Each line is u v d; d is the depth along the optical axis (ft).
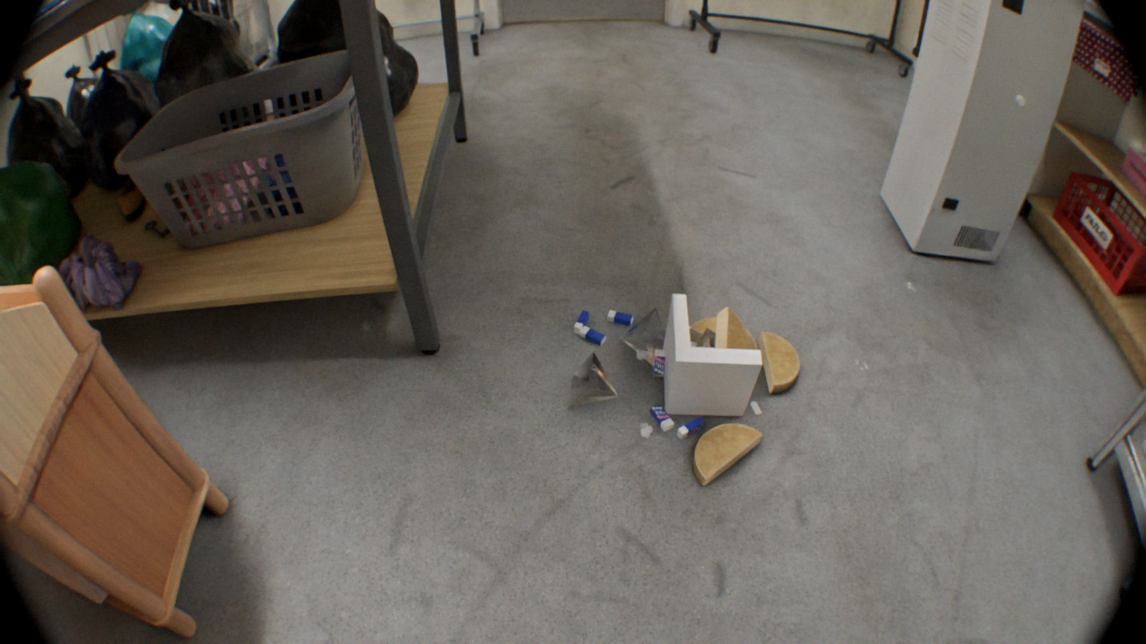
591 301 3.899
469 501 2.850
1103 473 2.585
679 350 2.933
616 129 5.736
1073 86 3.625
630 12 8.843
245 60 4.030
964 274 4.157
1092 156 3.481
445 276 4.096
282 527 2.668
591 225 4.514
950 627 2.132
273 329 3.729
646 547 2.663
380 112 2.357
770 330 3.697
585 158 5.285
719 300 3.903
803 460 2.981
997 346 3.544
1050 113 3.031
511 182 4.988
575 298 3.921
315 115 2.801
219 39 3.724
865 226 4.591
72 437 1.547
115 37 5.791
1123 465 2.228
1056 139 4.149
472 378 3.434
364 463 2.992
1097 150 3.634
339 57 3.604
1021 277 4.159
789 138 5.741
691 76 6.961
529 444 3.105
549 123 5.845
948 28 3.224
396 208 2.751
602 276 4.080
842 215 4.697
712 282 4.035
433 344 3.493
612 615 2.410
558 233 4.441
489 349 3.599
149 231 3.613
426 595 2.466
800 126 5.993
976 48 2.907
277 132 2.839
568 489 2.906
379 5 8.066
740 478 2.924
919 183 4.103
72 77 4.551
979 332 3.655
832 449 3.020
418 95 4.979
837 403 3.252
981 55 2.892
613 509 2.820
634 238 4.394
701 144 5.532
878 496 2.773
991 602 2.172
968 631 2.086
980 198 3.779
